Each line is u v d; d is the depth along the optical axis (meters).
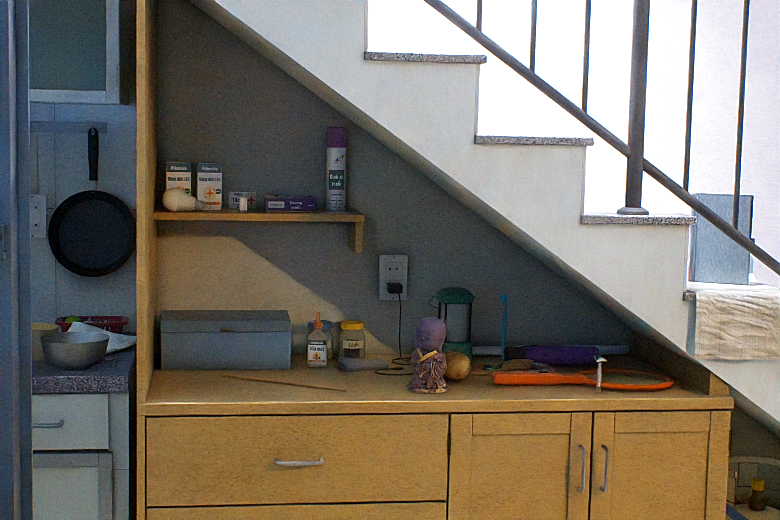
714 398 2.966
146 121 2.771
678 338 2.950
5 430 1.194
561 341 3.501
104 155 3.564
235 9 2.728
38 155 3.539
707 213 2.962
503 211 2.859
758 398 2.994
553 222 2.878
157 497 2.814
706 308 2.932
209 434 2.815
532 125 3.732
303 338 3.401
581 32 3.721
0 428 1.193
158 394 2.875
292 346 3.399
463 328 3.320
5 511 1.202
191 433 2.809
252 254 3.357
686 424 2.968
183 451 2.811
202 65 3.284
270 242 3.360
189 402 2.802
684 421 2.966
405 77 2.795
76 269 3.531
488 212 3.073
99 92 3.214
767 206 3.861
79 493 3.054
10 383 1.190
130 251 3.544
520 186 2.858
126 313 3.622
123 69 3.341
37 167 3.536
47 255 3.573
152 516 2.818
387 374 3.144
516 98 3.716
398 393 2.939
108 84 3.215
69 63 3.202
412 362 2.981
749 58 3.800
